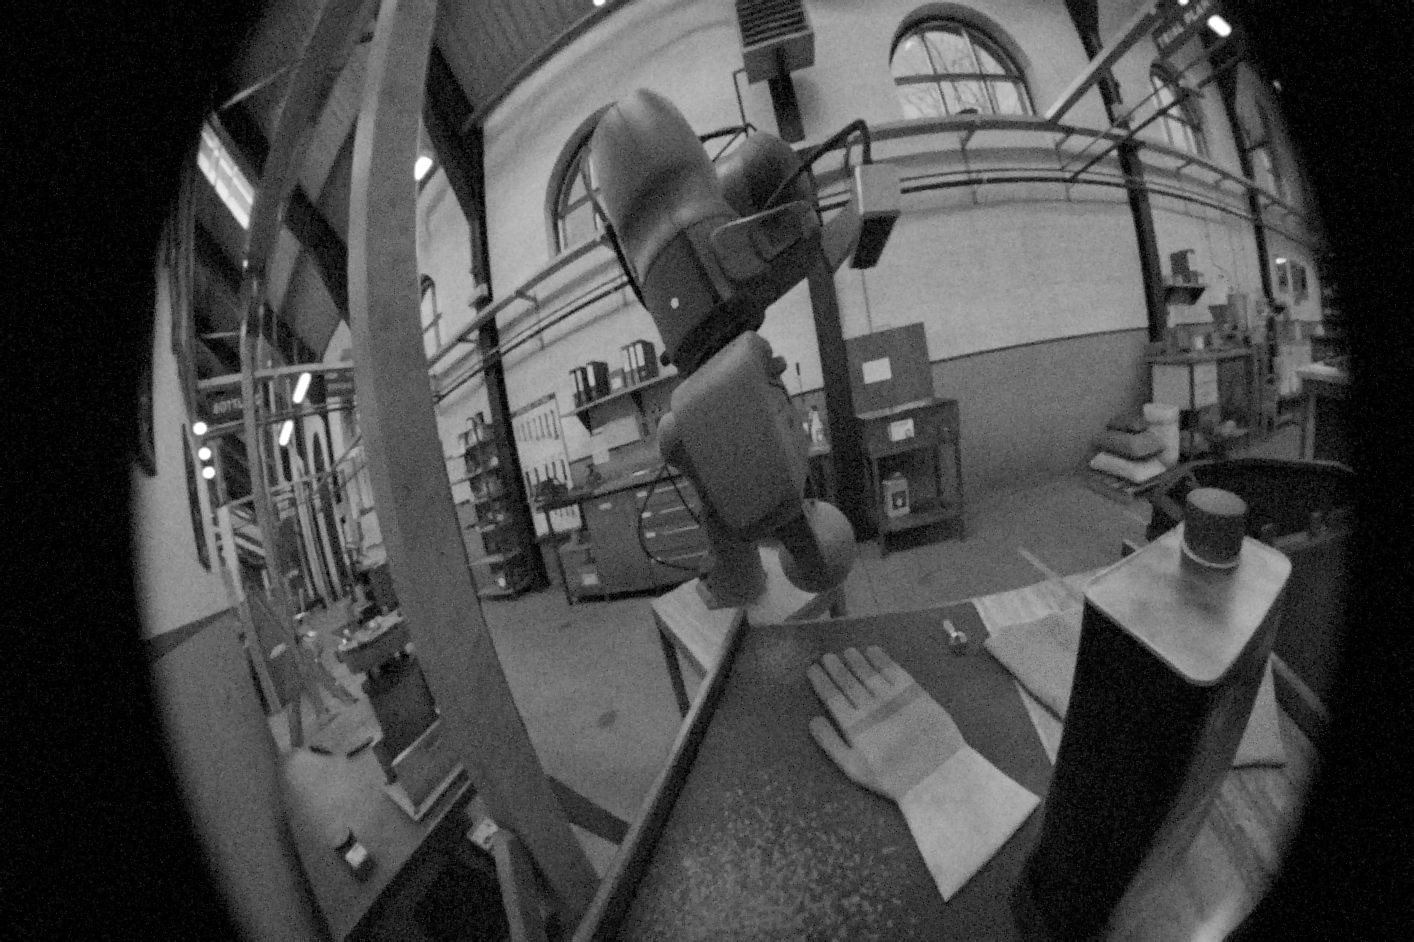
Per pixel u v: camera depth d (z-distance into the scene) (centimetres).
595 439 347.0
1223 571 5.6
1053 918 8.5
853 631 45.1
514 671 224.0
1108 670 8.0
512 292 298.1
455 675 31.6
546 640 262.3
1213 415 168.7
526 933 29.9
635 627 255.0
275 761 67.8
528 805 37.0
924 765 23.9
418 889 61.7
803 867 20.6
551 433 355.0
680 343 20.7
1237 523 5.1
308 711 162.1
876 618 46.0
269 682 143.9
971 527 252.4
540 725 167.3
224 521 111.4
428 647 30.4
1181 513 57.4
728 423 14.7
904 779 23.5
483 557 391.4
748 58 196.8
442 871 68.8
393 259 26.6
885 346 274.1
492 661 37.5
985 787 20.2
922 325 265.2
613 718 167.0
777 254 18.7
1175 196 151.1
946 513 242.7
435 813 48.2
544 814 39.1
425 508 31.2
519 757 37.9
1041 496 255.0
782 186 24.3
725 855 22.8
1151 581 8.0
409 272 29.1
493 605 367.9
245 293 52.5
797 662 42.7
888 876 18.2
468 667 33.7
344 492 506.9
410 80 23.4
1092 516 194.0
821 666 40.7
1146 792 5.3
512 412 361.5
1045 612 33.6
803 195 26.8
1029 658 28.4
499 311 321.7
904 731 27.4
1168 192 153.7
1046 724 22.1
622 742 150.4
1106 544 160.2
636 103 18.3
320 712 96.4
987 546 219.1
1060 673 24.9
